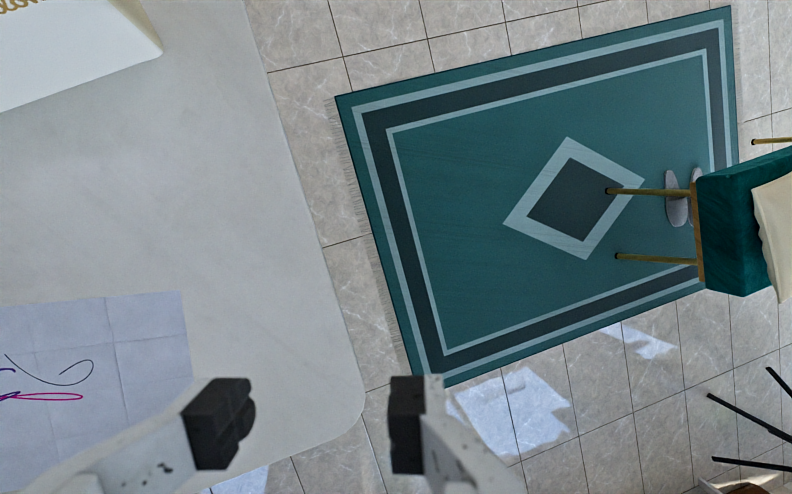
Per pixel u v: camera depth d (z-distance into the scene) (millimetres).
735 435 1653
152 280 342
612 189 1267
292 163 353
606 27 1201
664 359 1487
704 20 1270
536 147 1210
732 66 1326
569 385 1404
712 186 911
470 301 1248
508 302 1281
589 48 1195
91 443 353
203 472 382
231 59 327
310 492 1239
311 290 376
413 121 1109
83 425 349
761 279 926
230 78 329
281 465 1200
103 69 297
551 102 1196
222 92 330
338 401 402
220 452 80
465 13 1096
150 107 319
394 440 75
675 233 1391
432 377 85
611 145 1270
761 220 837
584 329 1371
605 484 1528
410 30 1070
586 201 1284
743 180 862
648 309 1422
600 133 1253
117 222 328
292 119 1039
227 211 346
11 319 322
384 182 1119
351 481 1266
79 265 327
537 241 1267
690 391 1548
